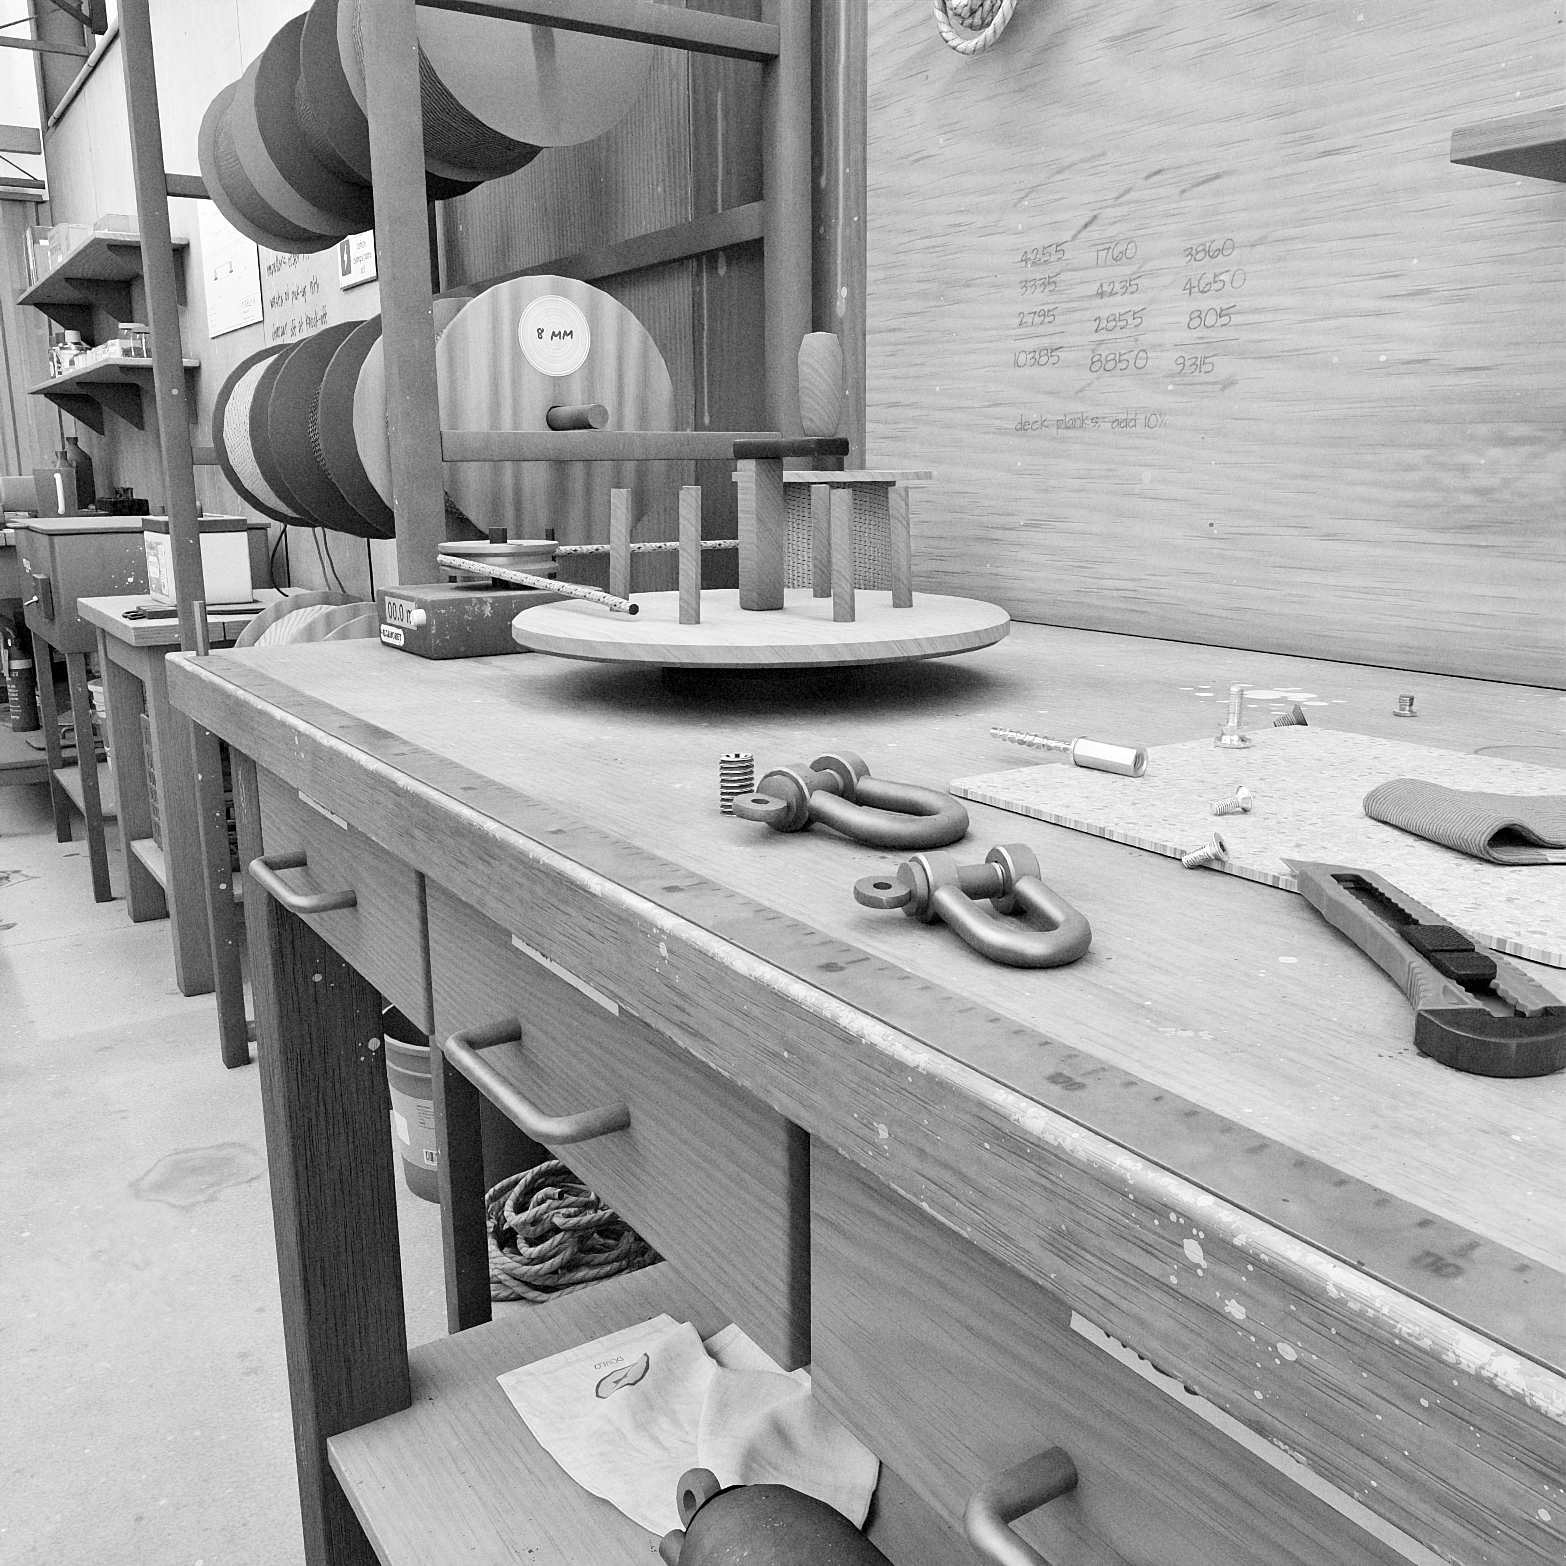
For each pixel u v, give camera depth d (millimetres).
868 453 1554
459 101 1462
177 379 2318
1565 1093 350
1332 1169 311
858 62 1517
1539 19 913
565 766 737
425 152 1670
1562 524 941
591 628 881
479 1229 1581
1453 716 859
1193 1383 306
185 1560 1413
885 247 1485
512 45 1480
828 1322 508
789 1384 1337
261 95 1902
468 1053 686
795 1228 528
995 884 484
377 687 1005
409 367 1372
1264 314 1112
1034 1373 415
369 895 924
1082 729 827
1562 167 856
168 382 2311
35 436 6537
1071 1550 411
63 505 4102
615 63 1543
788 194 1563
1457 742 781
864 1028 396
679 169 1846
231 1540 1439
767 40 1518
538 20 1401
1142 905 500
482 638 1156
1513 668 981
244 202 2202
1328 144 1048
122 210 4909
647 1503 1205
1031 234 1309
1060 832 599
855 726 842
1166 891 516
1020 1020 398
